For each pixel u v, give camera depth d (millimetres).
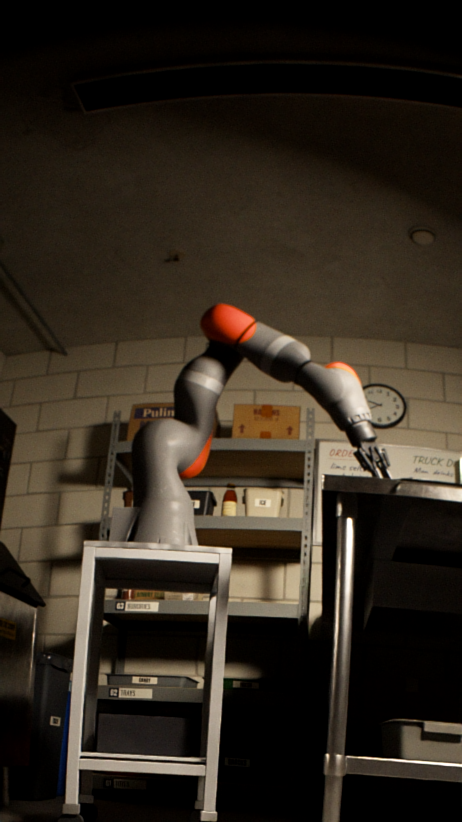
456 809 3185
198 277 2624
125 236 2265
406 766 1573
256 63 1092
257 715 3358
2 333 3085
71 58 1048
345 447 3164
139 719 1762
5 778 2477
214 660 1706
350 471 3174
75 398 3331
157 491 1744
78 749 1700
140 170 1782
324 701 3310
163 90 1242
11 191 1836
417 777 1572
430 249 2193
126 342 3262
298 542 3117
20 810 2379
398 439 3137
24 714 2451
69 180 1813
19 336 3139
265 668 3334
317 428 3185
